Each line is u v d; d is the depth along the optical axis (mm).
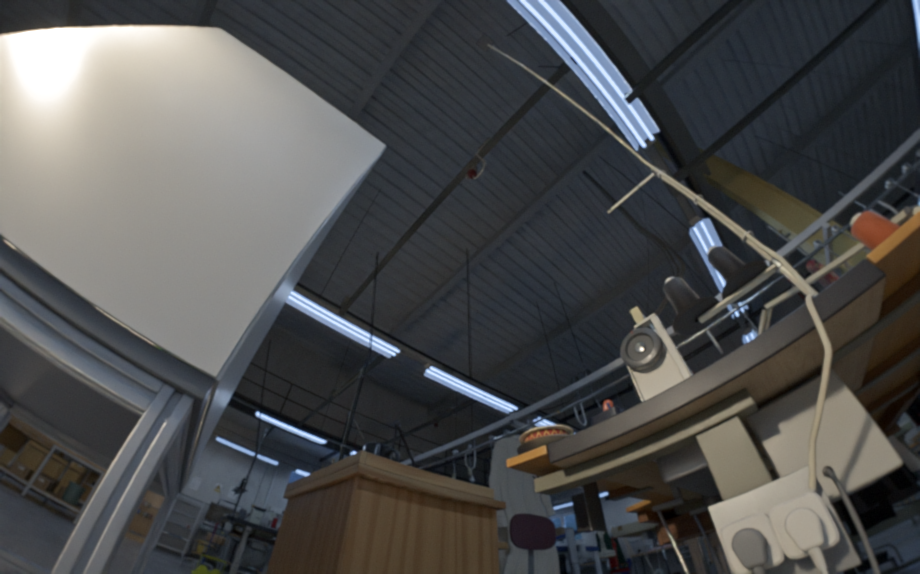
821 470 268
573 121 5272
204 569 1479
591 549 3018
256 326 451
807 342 299
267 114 726
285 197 590
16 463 2204
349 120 1072
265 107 739
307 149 756
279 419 5471
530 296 8010
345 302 3386
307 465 7418
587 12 2106
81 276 252
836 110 4030
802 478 241
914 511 639
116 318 264
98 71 392
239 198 501
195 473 5491
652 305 7966
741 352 354
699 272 7252
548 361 9615
